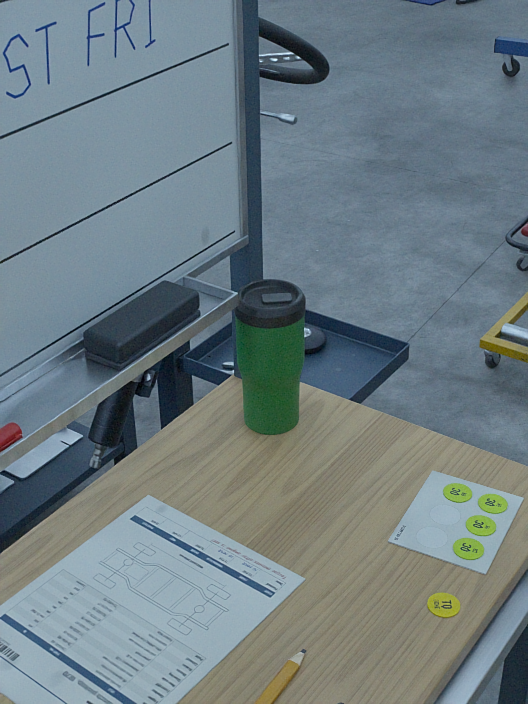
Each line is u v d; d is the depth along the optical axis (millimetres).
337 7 6602
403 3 6658
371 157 4526
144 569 1080
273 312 1175
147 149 1059
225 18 1099
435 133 4752
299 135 4758
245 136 1186
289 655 984
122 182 1043
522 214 4024
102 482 1202
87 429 2604
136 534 1124
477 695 999
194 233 1168
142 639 1001
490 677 1020
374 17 6393
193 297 1092
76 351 1056
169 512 1153
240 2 1105
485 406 2970
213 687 954
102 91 981
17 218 940
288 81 2012
